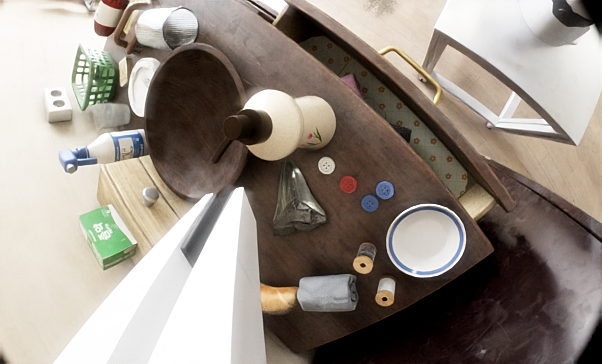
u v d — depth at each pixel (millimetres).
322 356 461
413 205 293
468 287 298
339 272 364
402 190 295
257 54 341
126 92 522
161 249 61
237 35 348
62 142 431
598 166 538
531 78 299
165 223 376
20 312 184
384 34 926
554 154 677
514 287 213
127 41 432
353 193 326
